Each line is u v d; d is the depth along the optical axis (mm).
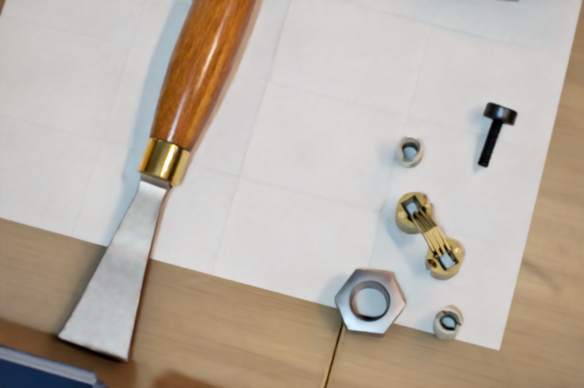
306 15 771
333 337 732
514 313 733
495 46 765
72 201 751
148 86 764
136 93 763
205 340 733
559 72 761
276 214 747
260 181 751
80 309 727
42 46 770
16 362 664
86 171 754
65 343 734
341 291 720
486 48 765
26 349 734
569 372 725
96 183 753
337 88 761
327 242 743
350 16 770
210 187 751
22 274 743
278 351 731
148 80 765
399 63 764
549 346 728
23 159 756
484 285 736
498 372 726
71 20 773
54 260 744
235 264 741
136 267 730
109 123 760
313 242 743
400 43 766
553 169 749
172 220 747
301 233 744
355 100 760
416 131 755
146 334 734
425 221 721
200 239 745
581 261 738
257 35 769
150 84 764
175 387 728
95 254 744
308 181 750
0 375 698
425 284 737
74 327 726
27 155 757
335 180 750
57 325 736
